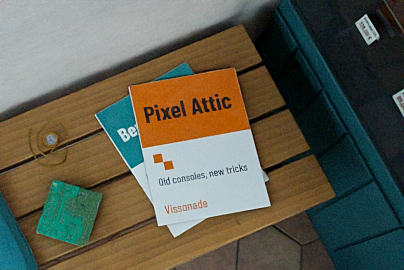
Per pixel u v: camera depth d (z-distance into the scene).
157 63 1.320
